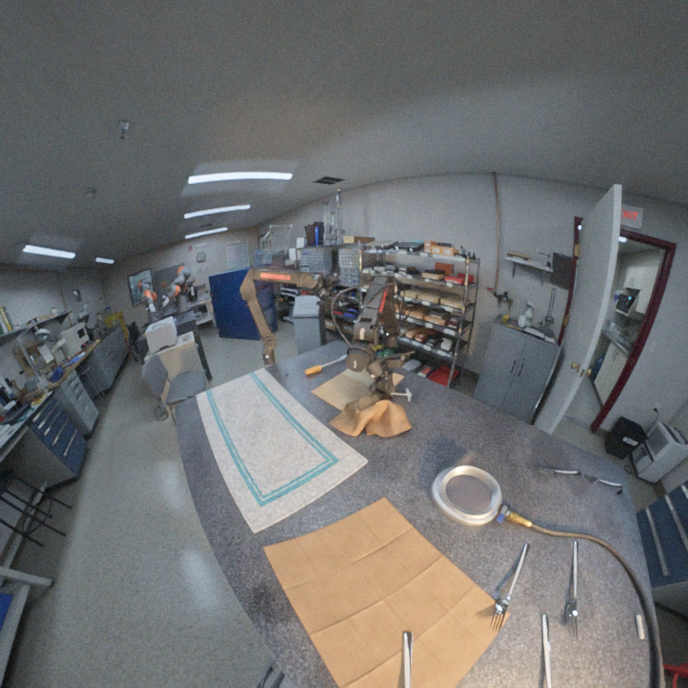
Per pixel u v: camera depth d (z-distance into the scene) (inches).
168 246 152.35
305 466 18.79
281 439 21.98
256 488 15.71
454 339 82.27
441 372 89.12
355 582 7.89
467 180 59.60
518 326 61.83
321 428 23.78
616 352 43.05
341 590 7.25
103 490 24.36
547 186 34.55
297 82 15.73
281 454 20.01
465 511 11.85
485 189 55.96
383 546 10.80
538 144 19.48
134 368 104.66
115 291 118.47
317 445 21.42
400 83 16.07
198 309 198.51
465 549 8.97
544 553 5.39
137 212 48.58
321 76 14.79
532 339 52.89
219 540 9.71
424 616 4.57
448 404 26.46
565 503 8.22
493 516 10.47
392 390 29.00
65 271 42.98
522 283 61.65
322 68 12.65
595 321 22.90
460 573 7.04
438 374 87.86
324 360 38.68
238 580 6.81
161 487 37.41
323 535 11.94
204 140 26.94
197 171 42.94
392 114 28.23
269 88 15.93
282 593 6.63
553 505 8.83
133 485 32.76
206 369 93.86
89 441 37.56
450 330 67.93
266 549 10.02
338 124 34.54
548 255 44.74
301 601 6.17
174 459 49.55
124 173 20.50
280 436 22.39
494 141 27.83
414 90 17.53
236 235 207.74
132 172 22.48
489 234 64.94
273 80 13.91
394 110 26.29
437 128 31.05
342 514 14.05
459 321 70.01
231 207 103.46
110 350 84.85
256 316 33.32
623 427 24.45
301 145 46.17
